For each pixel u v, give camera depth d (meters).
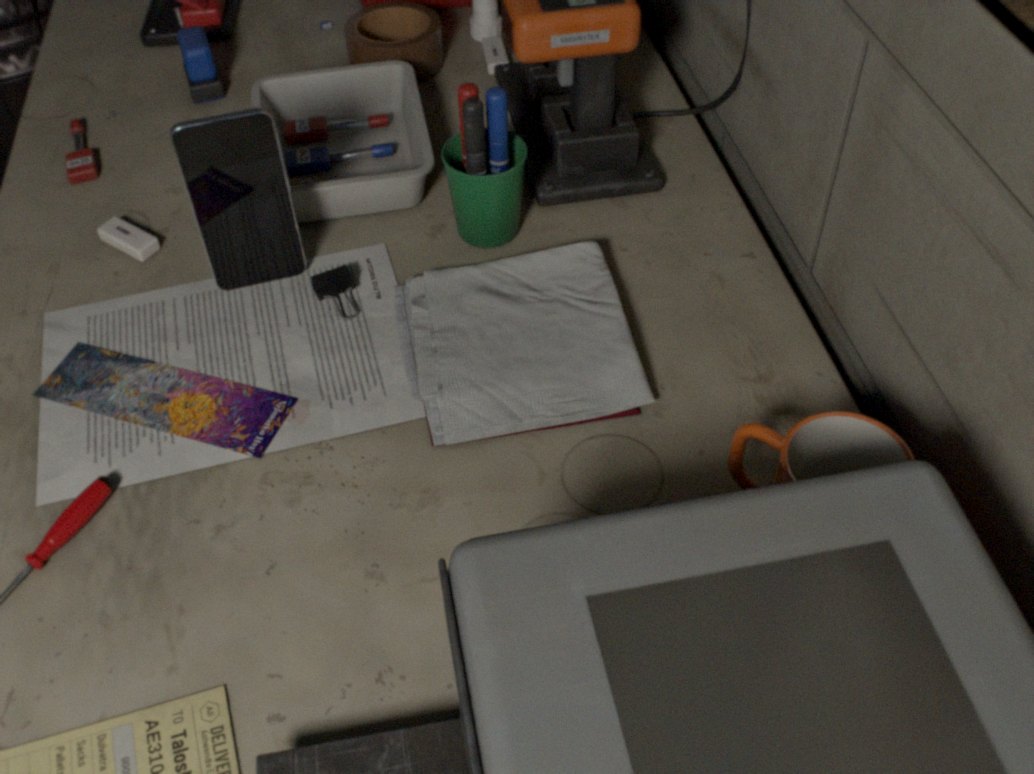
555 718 0.423
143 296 0.856
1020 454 0.595
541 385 0.765
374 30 1.108
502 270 0.847
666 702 0.426
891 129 0.685
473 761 0.421
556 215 0.921
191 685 0.617
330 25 1.165
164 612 0.651
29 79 1.785
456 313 0.818
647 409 0.762
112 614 0.651
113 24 1.189
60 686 0.617
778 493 0.500
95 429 0.756
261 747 0.589
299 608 0.652
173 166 0.986
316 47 1.137
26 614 0.651
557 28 0.824
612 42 0.843
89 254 0.898
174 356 0.807
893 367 0.737
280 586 0.664
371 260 0.881
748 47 0.912
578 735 0.417
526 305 0.823
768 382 0.778
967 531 0.483
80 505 0.690
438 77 1.087
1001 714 0.418
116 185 0.968
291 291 0.856
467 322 0.810
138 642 0.637
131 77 1.104
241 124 0.749
